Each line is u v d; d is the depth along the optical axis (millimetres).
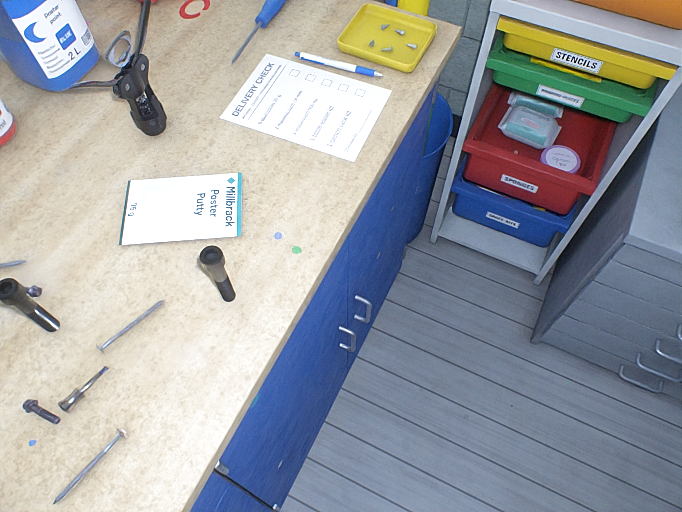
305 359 852
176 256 649
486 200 1380
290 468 1138
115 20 872
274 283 630
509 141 1452
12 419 553
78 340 596
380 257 1142
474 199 1398
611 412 1417
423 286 1606
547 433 1391
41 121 761
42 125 757
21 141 743
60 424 550
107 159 725
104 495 516
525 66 1027
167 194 684
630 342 1254
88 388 562
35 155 730
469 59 1620
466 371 1475
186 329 601
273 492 1061
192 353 587
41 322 575
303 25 863
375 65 815
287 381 797
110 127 755
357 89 789
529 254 1579
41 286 630
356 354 1402
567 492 1320
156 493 517
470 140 1261
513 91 1503
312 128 751
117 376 575
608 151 1251
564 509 1301
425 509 1303
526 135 1408
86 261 646
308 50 833
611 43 902
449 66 1674
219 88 792
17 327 604
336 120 758
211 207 674
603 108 1040
